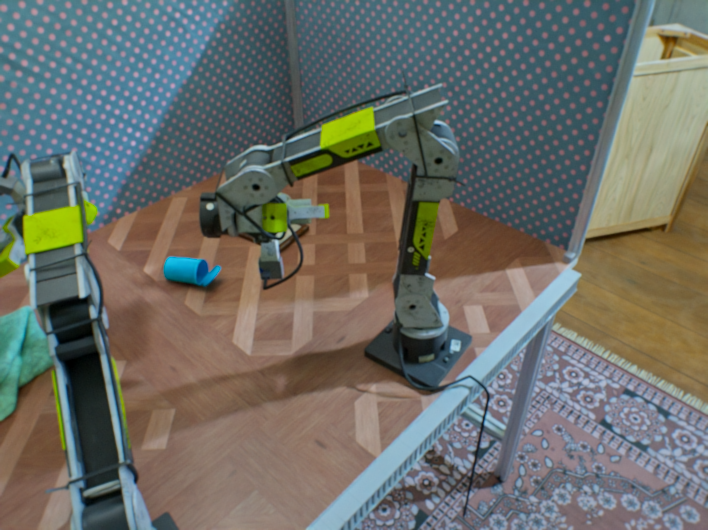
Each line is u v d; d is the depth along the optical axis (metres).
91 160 1.245
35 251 0.714
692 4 4.303
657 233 2.755
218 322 1.073
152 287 1.157
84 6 1.104
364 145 0.722
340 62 1.434
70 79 1.142
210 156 1.480
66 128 1.176
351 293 1.132
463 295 1.121
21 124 1.109
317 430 0.880
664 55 2.568
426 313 0.910
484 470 1.772
